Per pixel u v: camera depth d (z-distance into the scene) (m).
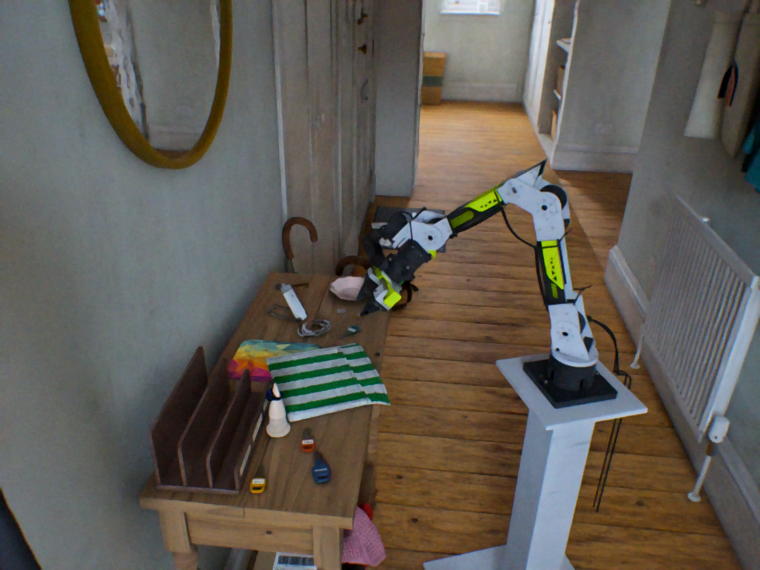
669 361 2.250
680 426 2.294
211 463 0.960
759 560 1.715
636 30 4.711
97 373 0.881
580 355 1.225
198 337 1.263
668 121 2.687
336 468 1.031
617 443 2.261
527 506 1.440
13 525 0.538
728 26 1.947
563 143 5.161
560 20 5.853
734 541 1.855
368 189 4.263
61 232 0.773
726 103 1.983
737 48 1.920
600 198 4.624
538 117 6.310
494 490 2.050
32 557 0.568
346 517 0.941
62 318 0.788
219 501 0.964
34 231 0.721
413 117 4.309
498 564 1.784
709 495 2.032
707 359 1.958
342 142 2.874
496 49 7.480
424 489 2.048
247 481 1.002
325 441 1.088
